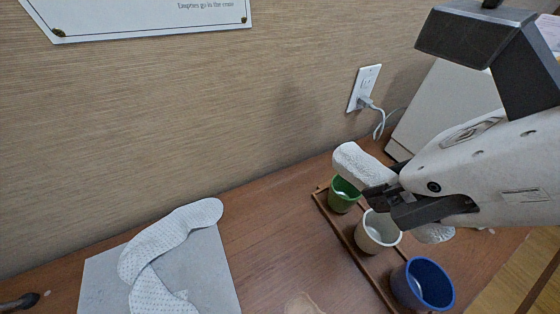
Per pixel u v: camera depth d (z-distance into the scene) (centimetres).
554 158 8.0
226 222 41.7
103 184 31.2
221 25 24.2
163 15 21.0
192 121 31.3
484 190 10.3
